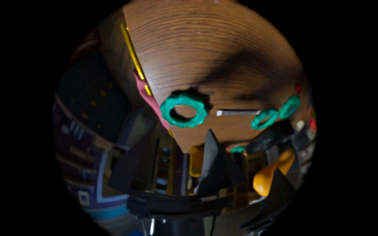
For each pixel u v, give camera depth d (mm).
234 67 66
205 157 99
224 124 174
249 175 1585
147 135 69
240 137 240
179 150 2714
